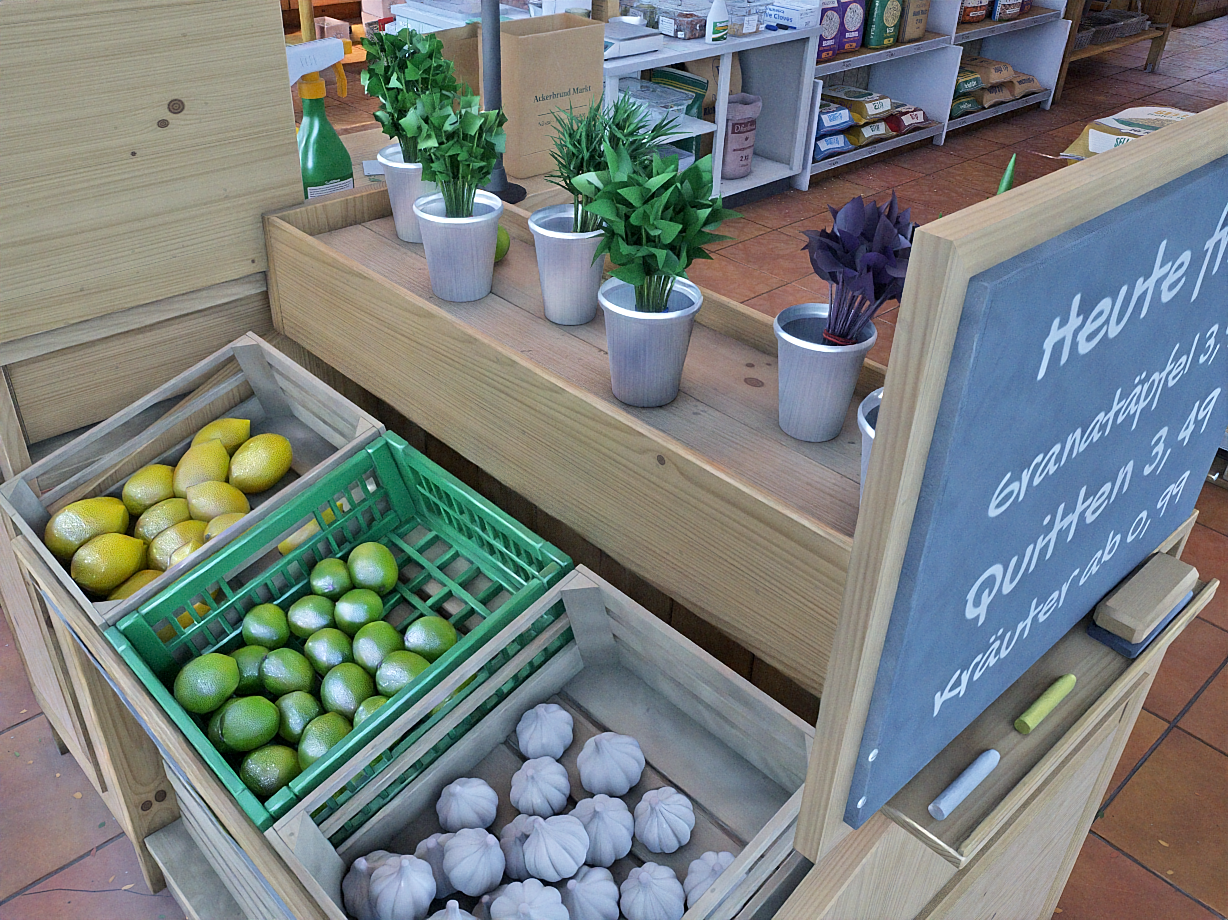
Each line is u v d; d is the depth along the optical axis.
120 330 1.197
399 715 0.858
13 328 1.103
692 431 0.937
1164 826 1.727
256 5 1.135
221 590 1.130
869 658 0.576
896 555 0.541
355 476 1.076
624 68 3.303
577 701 0.957
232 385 1.273
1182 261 0.626
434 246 1.105
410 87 1.183
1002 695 0.789
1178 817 1.743
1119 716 1.182
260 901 1.303
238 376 1.274
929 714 0.658
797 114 4.034
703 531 0.858
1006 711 0.775
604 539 0.965
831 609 0.783
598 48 1.576
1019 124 5.161
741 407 0.975
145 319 1.212
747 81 4.198
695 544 0.872
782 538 0.794
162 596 0.980
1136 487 0.774
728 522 0.832
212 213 1.199
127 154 1.108
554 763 0.886
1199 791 1.789
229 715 0.920
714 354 1.060
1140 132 2.534
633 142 1.067
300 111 4.942
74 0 1.015
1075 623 0.821
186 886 1.440
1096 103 5.542
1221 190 0.621
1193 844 1.700
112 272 1.149
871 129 4.416
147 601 1.084
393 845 0.888
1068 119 5.265
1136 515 0.809
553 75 1.540
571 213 1.106
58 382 1.238
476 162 1.065
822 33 3.897
